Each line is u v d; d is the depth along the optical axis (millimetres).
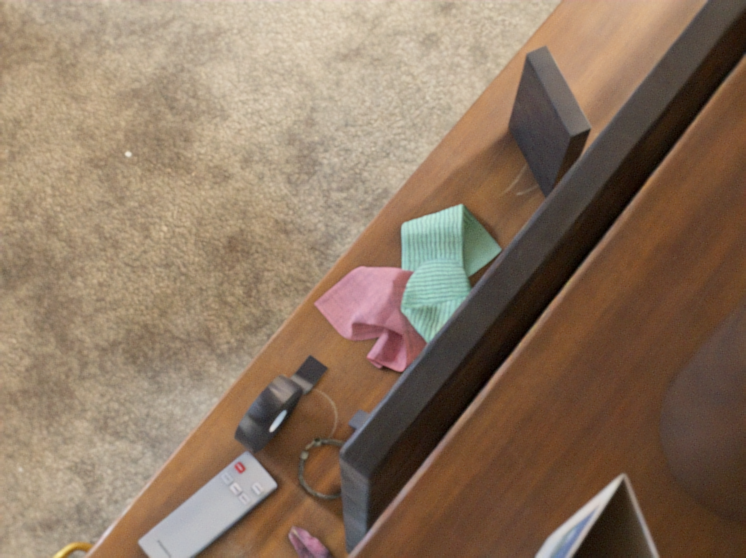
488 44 2275
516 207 1554
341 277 1527
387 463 843
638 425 627
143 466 2061
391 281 1504
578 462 621
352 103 2240
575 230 889
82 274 2149
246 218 2180
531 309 997
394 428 845
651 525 613
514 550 609
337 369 1497
